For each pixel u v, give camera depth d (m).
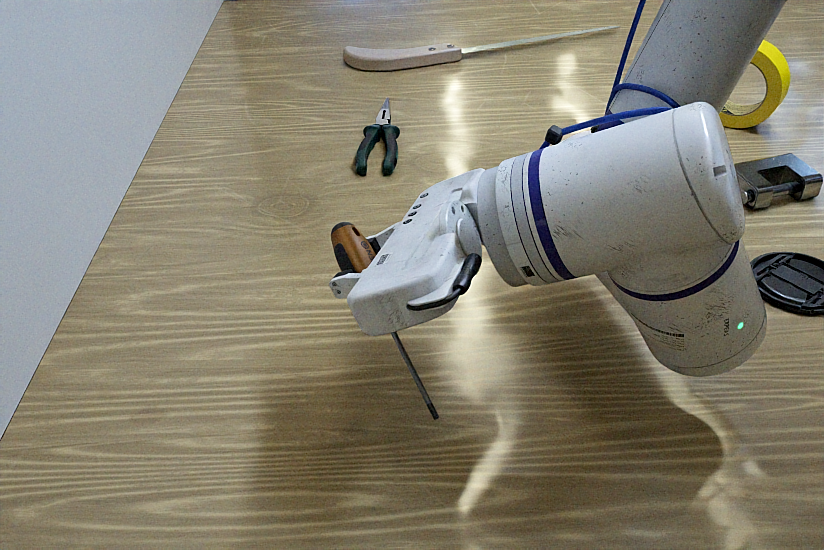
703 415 0.672
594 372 0.718
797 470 0.623
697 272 0.542
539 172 0.541
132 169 1.032
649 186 0.499
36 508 0.623
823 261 0.822
